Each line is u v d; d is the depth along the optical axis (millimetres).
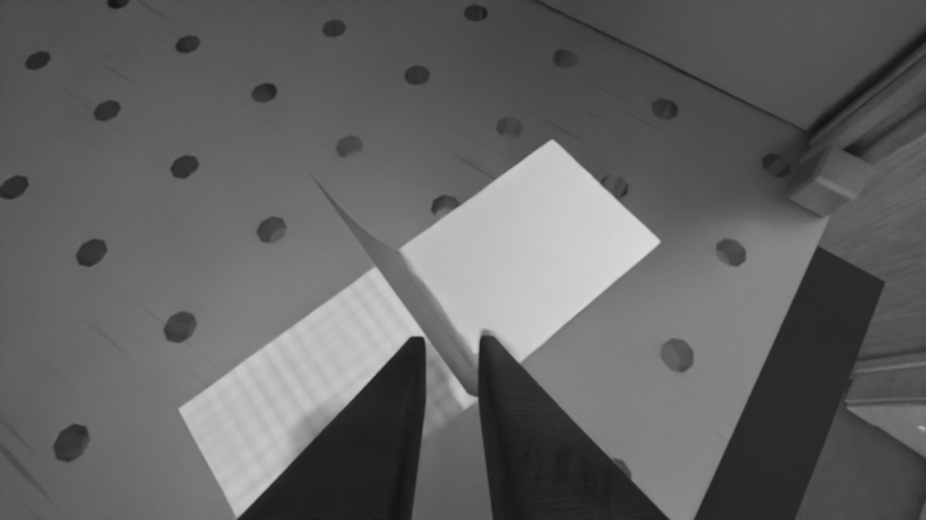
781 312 168
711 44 192
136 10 228
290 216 184
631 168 191
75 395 159
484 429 79
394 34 220
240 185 189
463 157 194
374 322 164
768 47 179
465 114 202
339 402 154
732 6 175
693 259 176
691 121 200
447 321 164
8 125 202
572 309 165
